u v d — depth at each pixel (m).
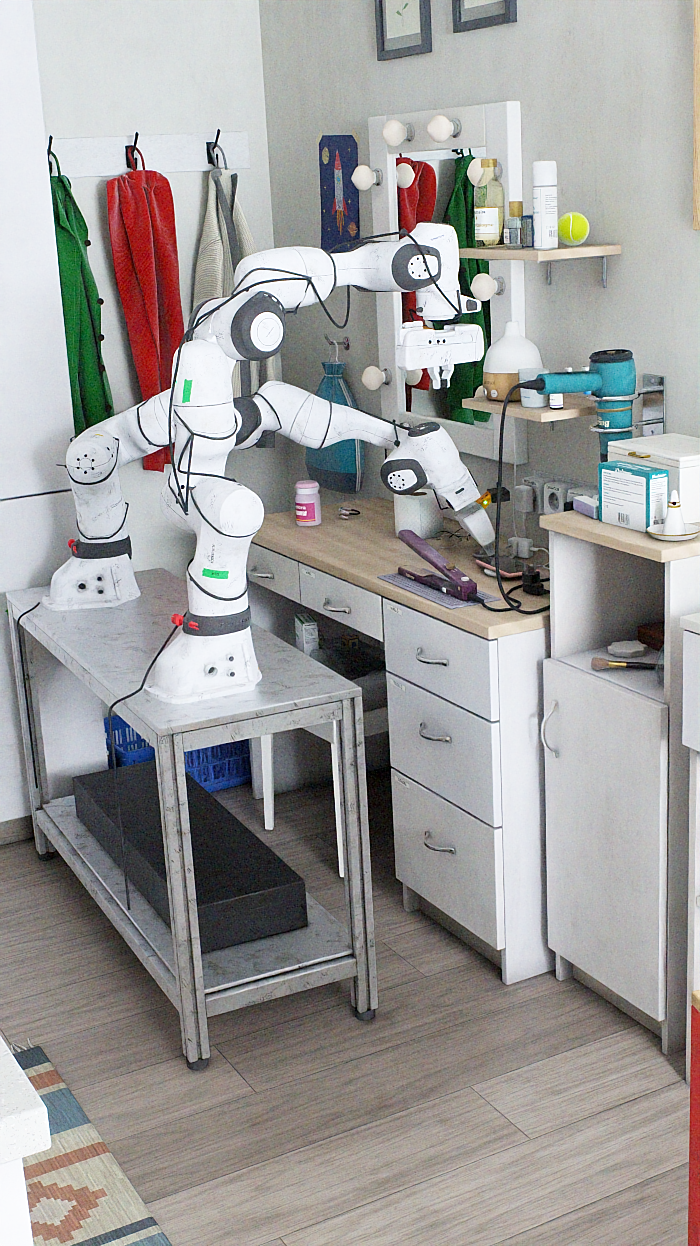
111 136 4.153
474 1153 2.619
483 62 3.402
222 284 4.259
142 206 4.147
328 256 2.997
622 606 3.019
